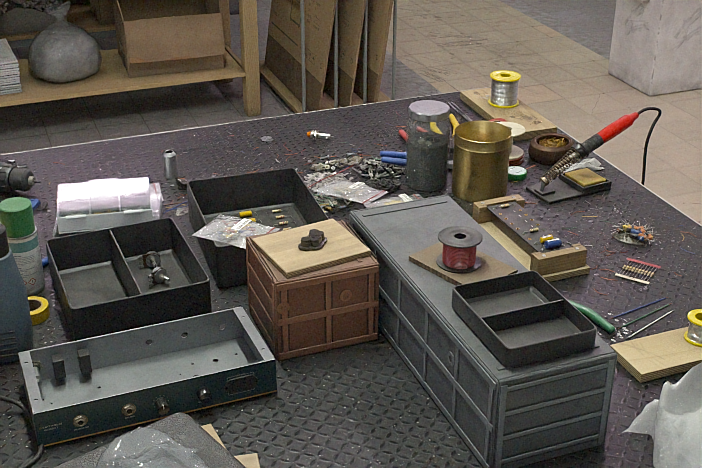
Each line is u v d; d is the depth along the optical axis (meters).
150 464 0.798
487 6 6.039
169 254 1.732
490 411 1.231
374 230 1.526
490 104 2.285
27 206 1.569
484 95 2.337
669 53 4.705
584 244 1.774
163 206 1.894
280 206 1.884
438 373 1.363
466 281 1.385
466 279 1.389
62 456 1.295
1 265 1.407
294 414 1.369
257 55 4.442
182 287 1.524
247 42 4.400
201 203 1.836
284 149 2.119
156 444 0.818
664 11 4.594
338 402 1.392
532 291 1.371
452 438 1.328
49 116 4.549
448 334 1.307
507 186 1.971
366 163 2.034
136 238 1.705
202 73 4.440
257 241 1.498
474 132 1.951
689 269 1.702
